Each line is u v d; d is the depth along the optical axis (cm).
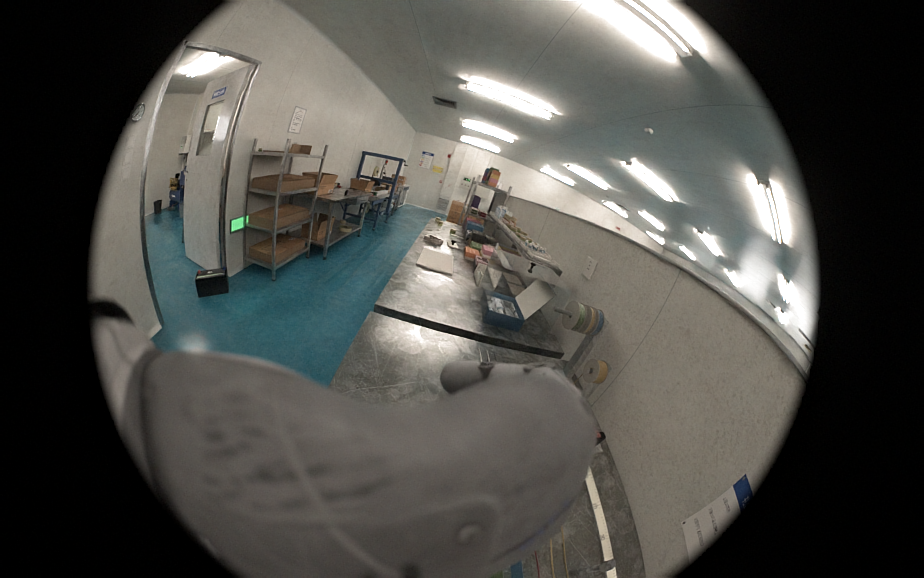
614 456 45.1
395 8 85.5
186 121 150.1
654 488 25.4
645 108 119.1
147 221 132.5
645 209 476.1
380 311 85.1
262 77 92.2
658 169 221.8
